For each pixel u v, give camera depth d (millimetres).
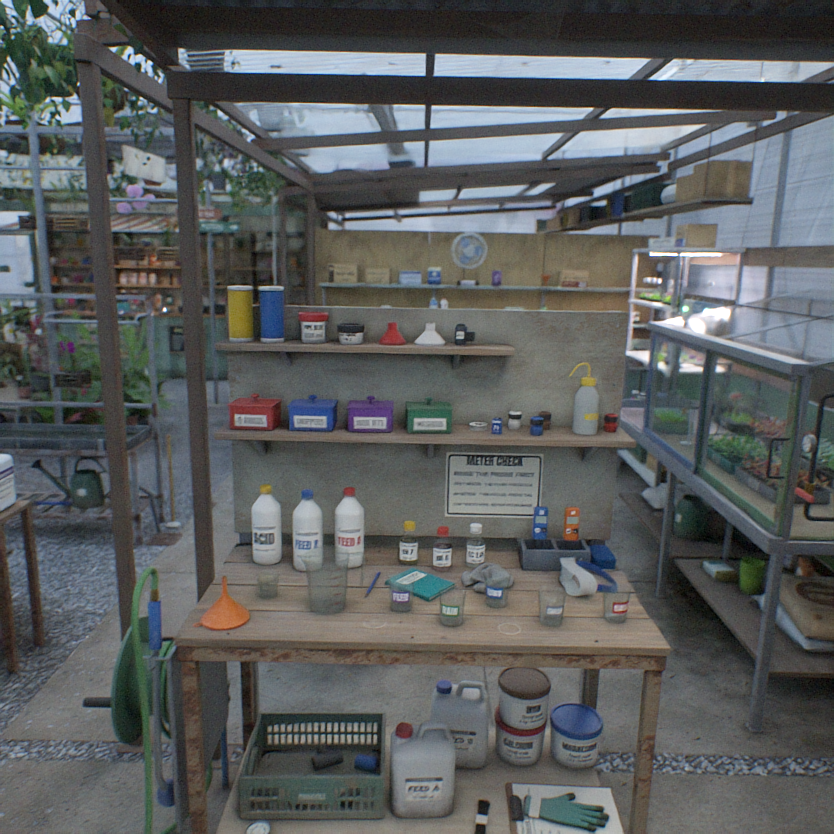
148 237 11677
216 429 7491
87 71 2166
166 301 12086
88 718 2819
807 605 3011
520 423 2179
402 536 2379
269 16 1970
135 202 4938
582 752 2250
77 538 4584
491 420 2234
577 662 1768
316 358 2197
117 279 11818
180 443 6895
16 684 3032
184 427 7540
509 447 2252
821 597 3064
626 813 2386
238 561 2203
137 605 1724
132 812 2351
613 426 2159
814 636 2930
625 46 2051
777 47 2046
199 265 2248
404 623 1848
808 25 1964
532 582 2095
